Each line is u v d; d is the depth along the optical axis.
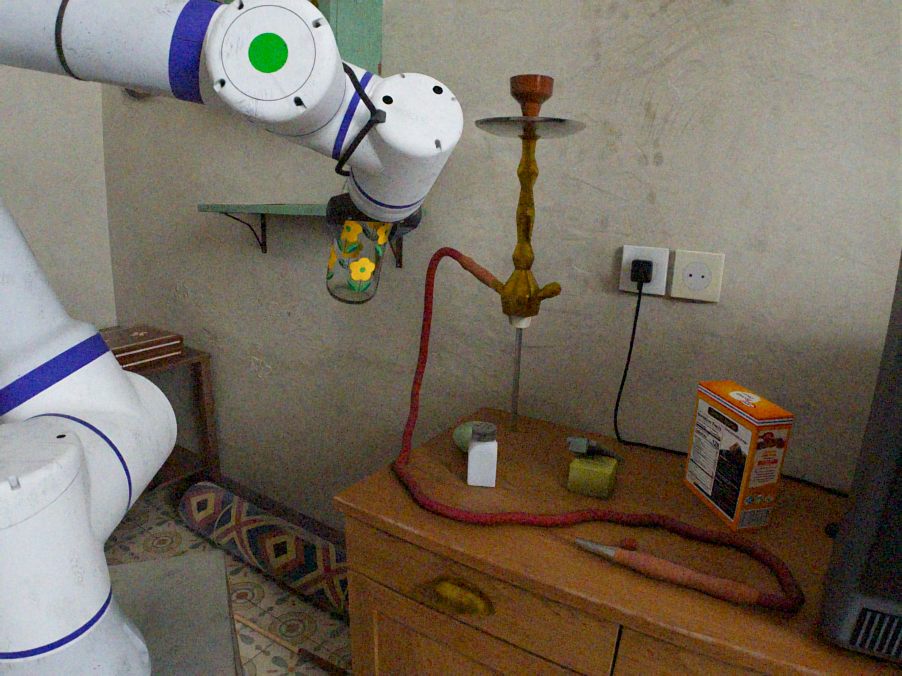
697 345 0.995
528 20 1.041
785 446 0.748
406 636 0.864
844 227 0.828
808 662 0.526
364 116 0.550
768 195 0.882
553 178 1.081
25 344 0.574
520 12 1.045
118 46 0.403
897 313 0.487
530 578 0.686
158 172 1.806
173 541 1.701
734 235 0.925
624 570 0.694
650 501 0.860
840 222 0.830
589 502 0.858
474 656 0.782
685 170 0.947
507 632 0.738
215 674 0.574
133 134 1.856
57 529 0.450
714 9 0.863
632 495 0.879
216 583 0.725
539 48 1.041
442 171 1.213
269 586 1.530
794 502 0.848
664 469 0.965
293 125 0.450
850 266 0.834
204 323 1.810
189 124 1.667
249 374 1.726
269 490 1.793
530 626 0.715
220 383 1.825
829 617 0.526
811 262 0.866
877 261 0.810
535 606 0.704
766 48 0.834
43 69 0.425
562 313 1.127
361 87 0.508
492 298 1.208
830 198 0.831
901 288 0.483
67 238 1.939
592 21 0.977
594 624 0.661
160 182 1.809
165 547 1.667
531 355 1.184
